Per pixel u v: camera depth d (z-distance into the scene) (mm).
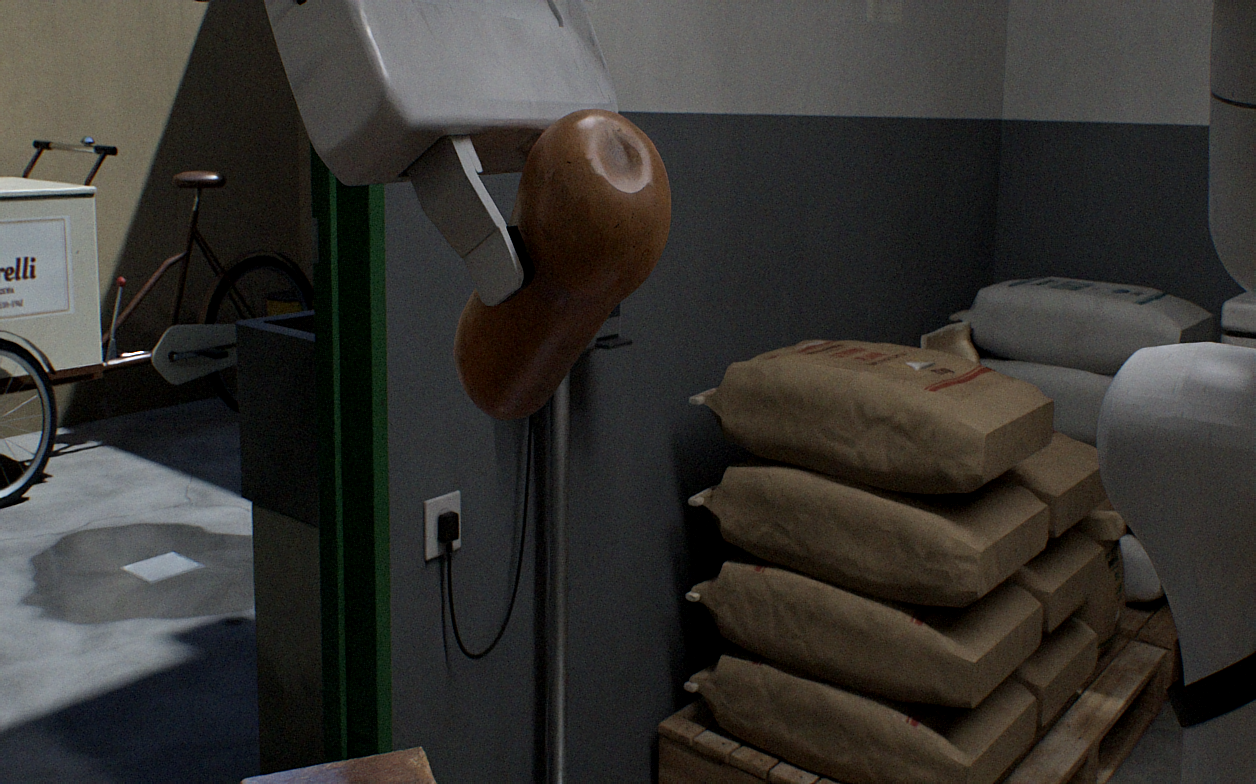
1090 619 2987
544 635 2420
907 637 2343
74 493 4688
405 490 2089
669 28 2550
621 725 2658
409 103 392
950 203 3769
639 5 2464
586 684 2544
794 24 2942
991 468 2232
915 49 3473
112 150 4799
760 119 2863
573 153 432
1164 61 3696
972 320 3594
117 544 4169
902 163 3478
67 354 4711
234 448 5337
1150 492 777
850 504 2393
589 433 2471
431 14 430
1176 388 768
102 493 4696
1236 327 3010
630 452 2587
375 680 2077
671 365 2674
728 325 2840
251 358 2505
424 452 2115
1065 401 3438
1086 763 2667
